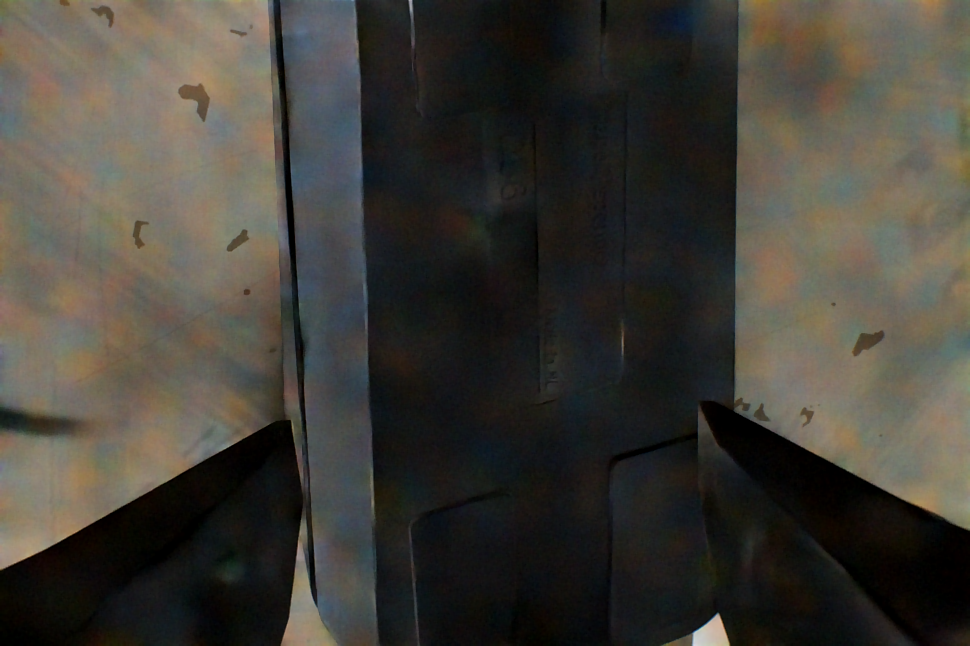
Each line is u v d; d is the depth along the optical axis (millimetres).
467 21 170
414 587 210
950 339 322
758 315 299
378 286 184
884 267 305
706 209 196
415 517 204
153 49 228
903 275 308
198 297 251
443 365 193
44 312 242
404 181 178
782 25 267
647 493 217
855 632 99
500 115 178
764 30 266
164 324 251
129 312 248
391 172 177
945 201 302
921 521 108
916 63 282
